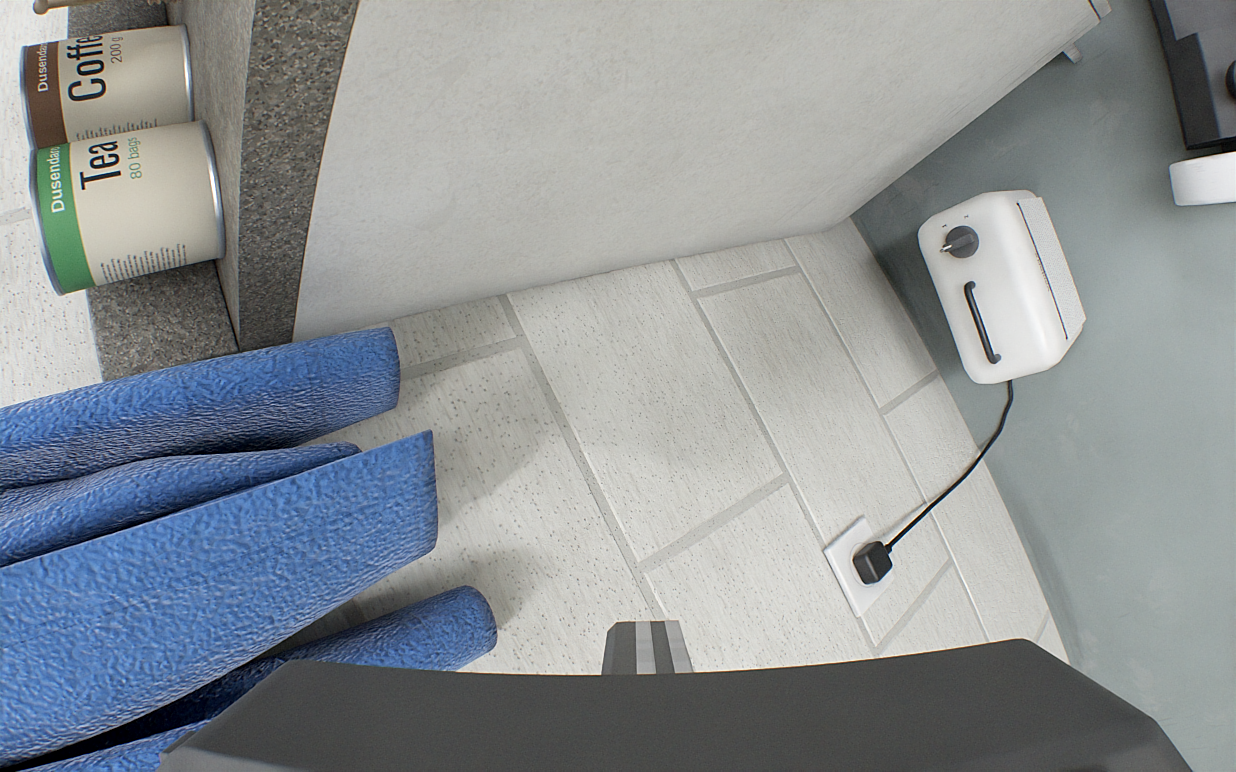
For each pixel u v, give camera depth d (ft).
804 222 2.590
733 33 1.080
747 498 1.994
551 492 1.645
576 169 1.324
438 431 1.551
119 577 0.670
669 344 2.081
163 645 0.735
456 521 1.482
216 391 0.941
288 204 0.948
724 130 1.458
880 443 2.485
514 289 1.807
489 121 1.022
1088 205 2.224
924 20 1.301
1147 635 2.371
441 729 0.170
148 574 0.698
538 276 1.802
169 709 0.835
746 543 1.910
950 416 2.899
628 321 2.029
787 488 2.098
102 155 0.886
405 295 1.494
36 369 1.077
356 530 0.921
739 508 1.960
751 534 1.935
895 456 2.508
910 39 1.373
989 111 2.435
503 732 0.170
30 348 1.081
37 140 0.959
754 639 1.779
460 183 1.161
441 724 0.173
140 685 0.715
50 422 0.763
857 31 1.243
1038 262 1.996
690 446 1.951
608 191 1.497
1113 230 2.169
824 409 2.373
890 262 3.069
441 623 1.141
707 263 2.358
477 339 1.716
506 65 0.905
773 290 2.509
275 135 0.790
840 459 2.306
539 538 1.575
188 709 0.847
